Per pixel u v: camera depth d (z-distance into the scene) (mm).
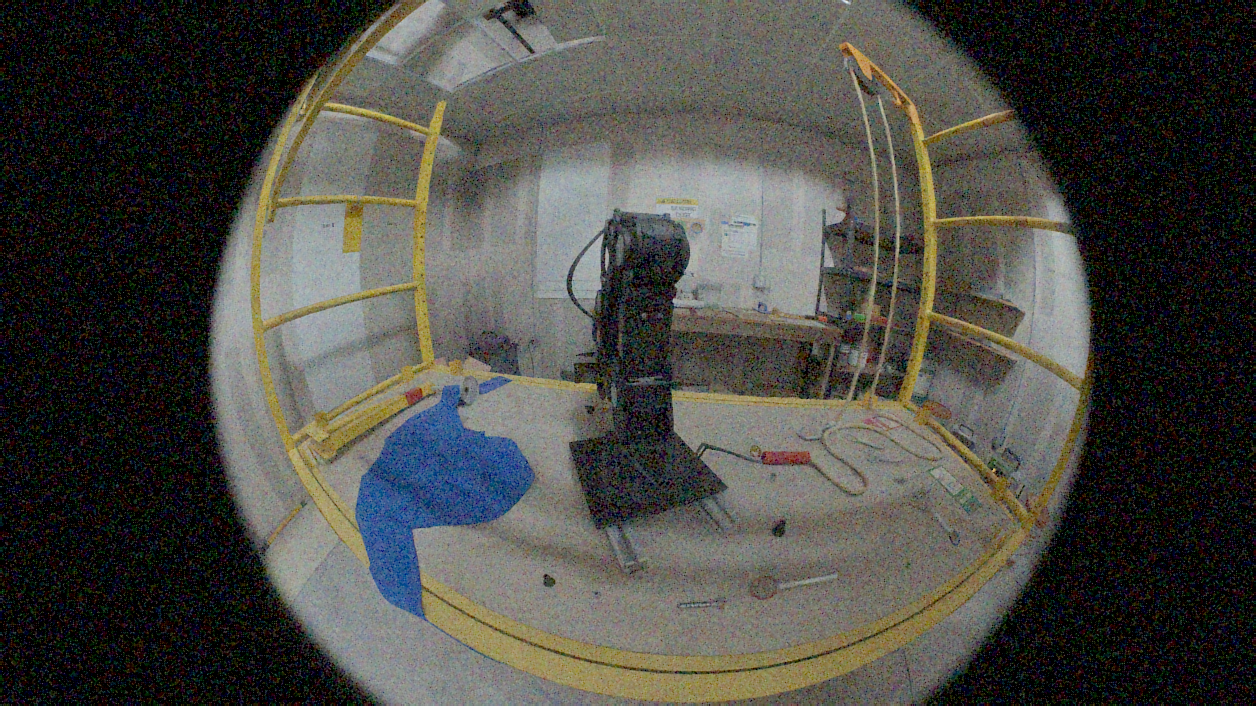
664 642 179
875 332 2055
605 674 135
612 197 2002
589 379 2083
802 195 1796
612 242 344
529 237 2174
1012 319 642
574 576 257
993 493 198
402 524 246
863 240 1812
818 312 2030
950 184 989
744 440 565
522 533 308
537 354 2520
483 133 1689
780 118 1512
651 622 204
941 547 186
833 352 1635
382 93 470
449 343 2182
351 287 1024
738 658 150
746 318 1625
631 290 308
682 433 592
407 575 173
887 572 200
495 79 952
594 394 761
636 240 272
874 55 378
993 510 167
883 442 510
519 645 149
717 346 2299
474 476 374
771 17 440
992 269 789
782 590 229
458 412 594
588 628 190
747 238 1986
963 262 1120
